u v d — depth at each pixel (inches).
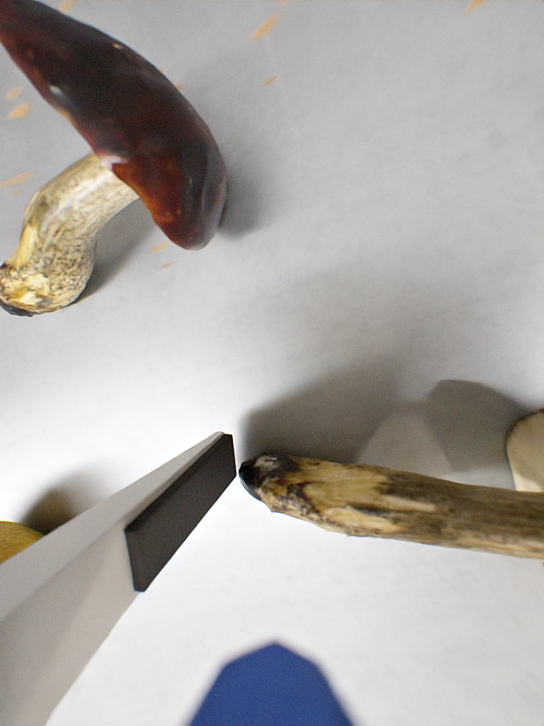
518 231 2.77
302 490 2.79
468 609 3.15
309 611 3.53
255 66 3.16
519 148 2.73
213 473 3.04
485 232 2.83
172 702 4.00
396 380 3.11
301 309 3.26
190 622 3.90
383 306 3.07
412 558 3.23
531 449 2.60
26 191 3.90
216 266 3.43
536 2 2.70
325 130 3.06
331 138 3.05
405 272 3.00
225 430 3.58
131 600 2.34
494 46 2.75
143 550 2.28
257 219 3.29
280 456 3.15
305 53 3.05
